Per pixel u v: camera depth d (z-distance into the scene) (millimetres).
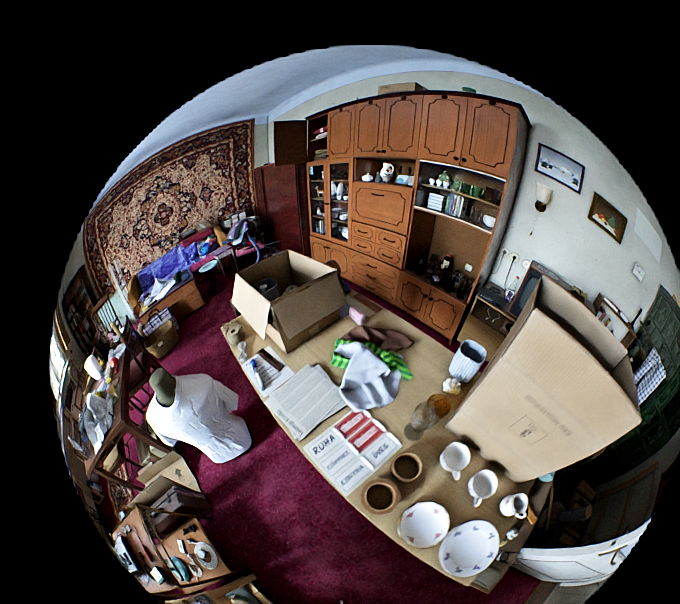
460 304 1597
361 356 785
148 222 1461
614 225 450
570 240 878
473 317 1573
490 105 331
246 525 907
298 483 1150
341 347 841
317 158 1563
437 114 609
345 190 1980
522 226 1133
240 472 1132
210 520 843
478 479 540
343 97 936
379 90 601
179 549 502
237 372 1635
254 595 515
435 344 895
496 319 1582
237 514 941
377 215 1608
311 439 617
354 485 537
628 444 504
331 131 1131
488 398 459
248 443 1200
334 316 919
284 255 909
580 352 232
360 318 902
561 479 927
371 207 1585
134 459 903
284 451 1274
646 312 499
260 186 2202
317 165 1560
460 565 353
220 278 2718
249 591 525
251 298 696
